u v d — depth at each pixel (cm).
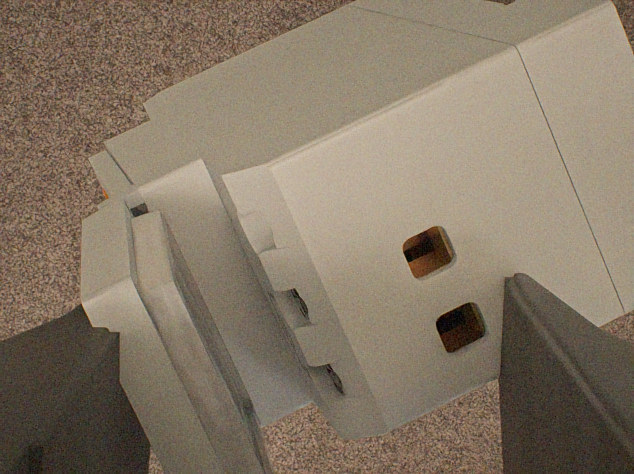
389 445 123.7
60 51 118.5
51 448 14.5
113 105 119.1
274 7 117.2
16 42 118.4
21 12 118.0
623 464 14.6
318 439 123.9
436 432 123.4
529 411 18.7
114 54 118.4
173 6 117.5
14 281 122.2
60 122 119.5
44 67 118.7
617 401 15.6
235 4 117.3
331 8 117.1
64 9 117.8
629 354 17.2
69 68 118.7
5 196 120.8
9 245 121.6
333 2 117.0
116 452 17.8
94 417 16.5
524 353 19.0
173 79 118.6
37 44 118.4
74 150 119.9
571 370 16.8
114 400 17.6
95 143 119.8
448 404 122.9
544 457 17.9
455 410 123.0
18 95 119.2
